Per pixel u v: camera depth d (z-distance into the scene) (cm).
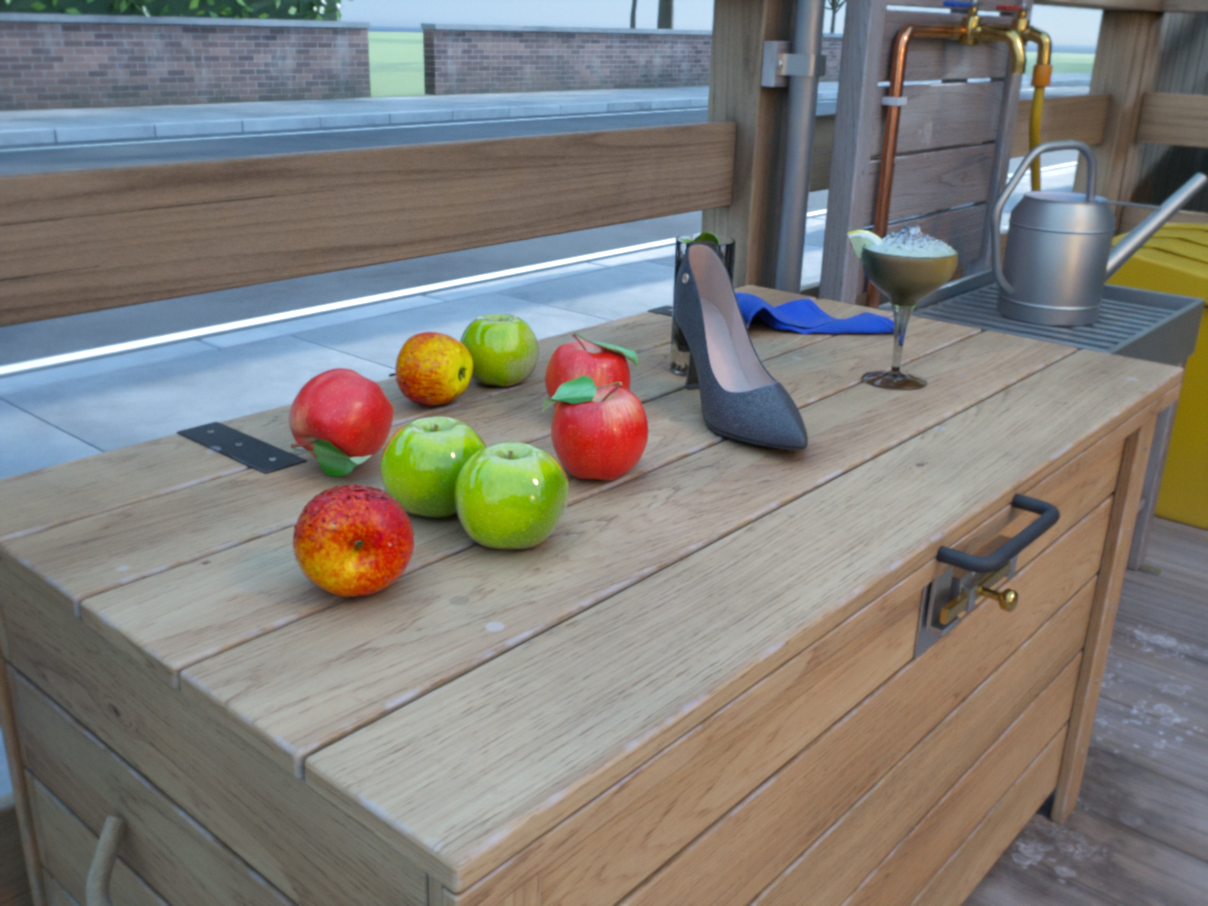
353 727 59.1
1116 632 191.6
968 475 94.5
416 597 72.1
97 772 82.4
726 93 162.2
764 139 162.4
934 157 193.2
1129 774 154.6
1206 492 229.8
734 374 108.1
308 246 112.6
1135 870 136.8
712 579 75.5
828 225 176.2
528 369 113.3
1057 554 118.0
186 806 73.0
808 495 89.5
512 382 113.1
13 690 90.5
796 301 146.1
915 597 90.5
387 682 62.8
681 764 62.1
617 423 87.8
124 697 75.4
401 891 57.3
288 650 65.7
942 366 125.3
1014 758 125.1
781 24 158.5
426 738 58.0
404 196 120.2
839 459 97.3
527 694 62.0
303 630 67.9
